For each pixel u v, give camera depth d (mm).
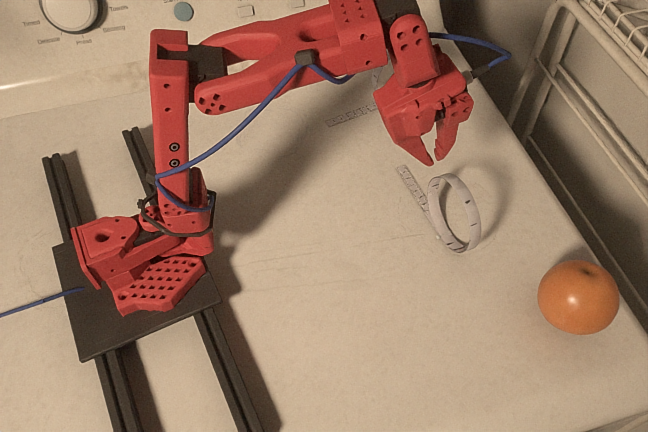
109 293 536
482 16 1089
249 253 592
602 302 489
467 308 553
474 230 532
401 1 353
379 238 601
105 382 492
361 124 700
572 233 603
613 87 783
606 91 798
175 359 525
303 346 531
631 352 525
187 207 442
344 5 362
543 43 816
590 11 725
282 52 360
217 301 530
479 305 555
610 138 813
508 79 1050
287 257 588
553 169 918
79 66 720
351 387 508
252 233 606
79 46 709
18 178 654
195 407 499
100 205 630
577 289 493
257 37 377
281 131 694
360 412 495
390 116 414
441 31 805
